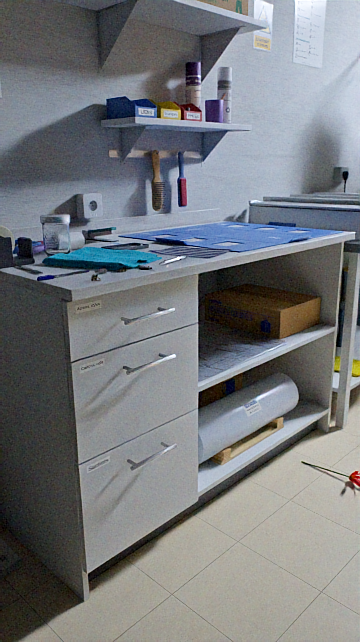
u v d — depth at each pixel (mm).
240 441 2040
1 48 1667
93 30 1888
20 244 1505
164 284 1413
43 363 1331
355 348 2904
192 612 1421
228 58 2411
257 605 1442
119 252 1585
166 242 1854
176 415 1556
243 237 1949
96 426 1337
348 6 3035
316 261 2223
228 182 2579
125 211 2153
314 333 2138
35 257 1589
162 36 2115
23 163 1795
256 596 1472
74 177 1949
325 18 2895
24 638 1348
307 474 2047
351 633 1353
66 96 1862
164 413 1515
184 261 1499
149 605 1445
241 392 2054
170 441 1559
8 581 1534
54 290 1220
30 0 1704
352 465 2105
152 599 1465
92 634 1358
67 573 1496
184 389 1559
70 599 1468
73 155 1928
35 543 1610
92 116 1954
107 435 1371
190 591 1491
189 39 2220
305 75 2865
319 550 1644
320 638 1340
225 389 2365
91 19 1874
